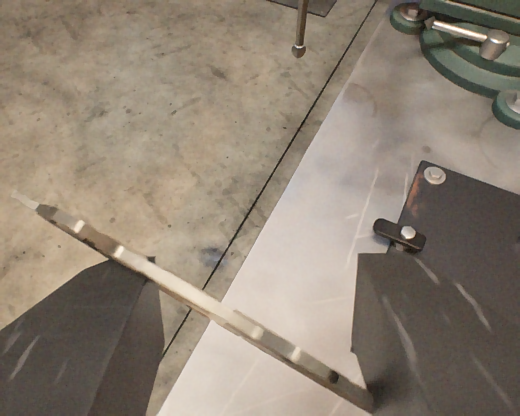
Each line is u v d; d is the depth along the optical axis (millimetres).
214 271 1332
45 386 65
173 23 1986
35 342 75
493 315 80
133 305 84
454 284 89
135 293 88
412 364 68
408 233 330
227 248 1371
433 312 81
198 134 1620
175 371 1161
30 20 1990
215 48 1891
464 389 64
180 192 1477
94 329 77
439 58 465
